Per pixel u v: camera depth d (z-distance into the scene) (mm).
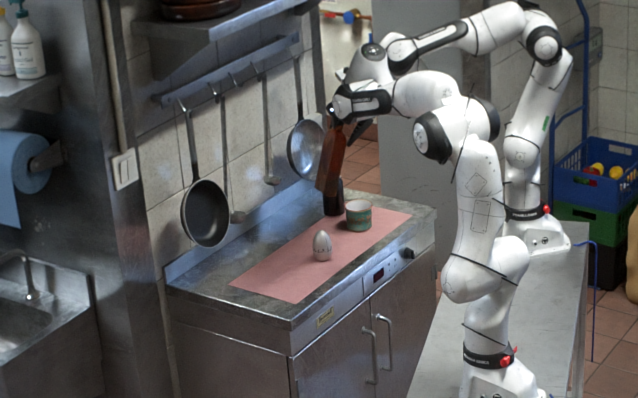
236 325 3251
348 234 3522
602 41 5404
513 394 2937
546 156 5368
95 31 2867
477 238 2776
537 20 3309
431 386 3094
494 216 2764
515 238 2894
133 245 3192
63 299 3348
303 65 3645
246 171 3537
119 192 3094
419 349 3788
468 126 2734
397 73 3318
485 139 2789
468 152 2712
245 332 3243
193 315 3333
